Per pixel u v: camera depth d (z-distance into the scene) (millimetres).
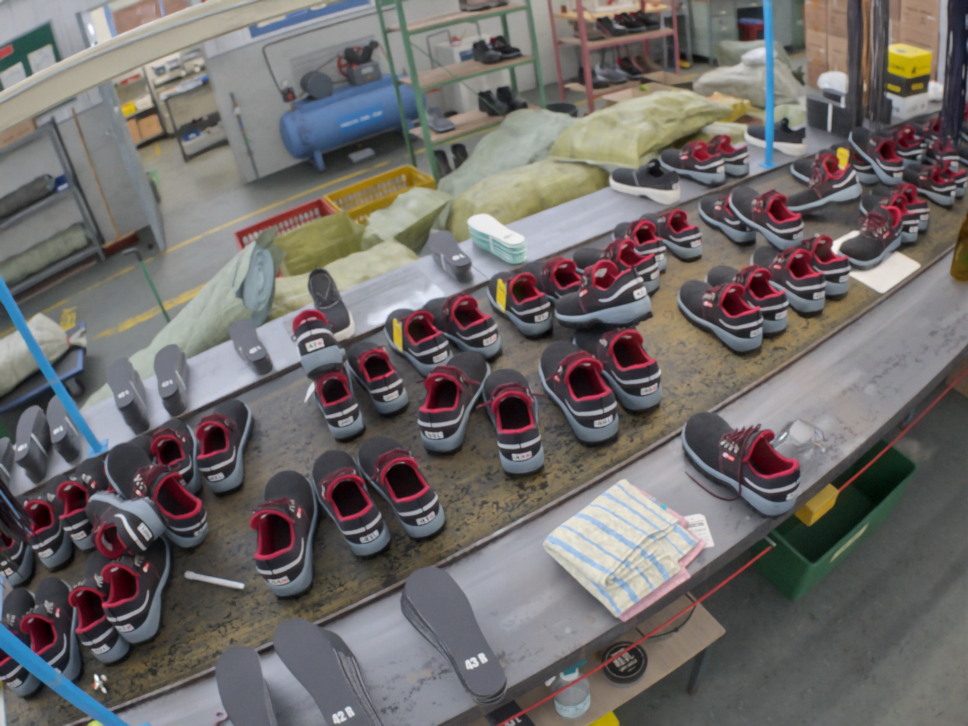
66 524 1271
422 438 1419
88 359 3547
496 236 2027
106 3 3971
